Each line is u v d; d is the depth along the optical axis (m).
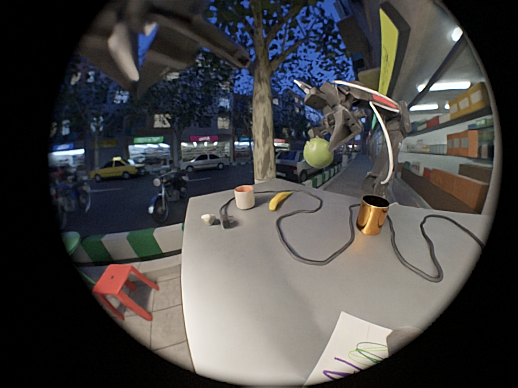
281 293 0.084
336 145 0.164
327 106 0.210
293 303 0.066
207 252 0.150
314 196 0.436
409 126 0.172
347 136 0.170
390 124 0.232
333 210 0.314
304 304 0.062
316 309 0.051
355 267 0.100
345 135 0.170
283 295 0.080
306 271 0.121
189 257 0.123
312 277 0.106
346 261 0.120
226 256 0.152
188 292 0.056
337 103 0.215
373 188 0.218
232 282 0.097
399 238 0.107
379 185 0.211
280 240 0.203
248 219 0.299
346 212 0.285
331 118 0.210
